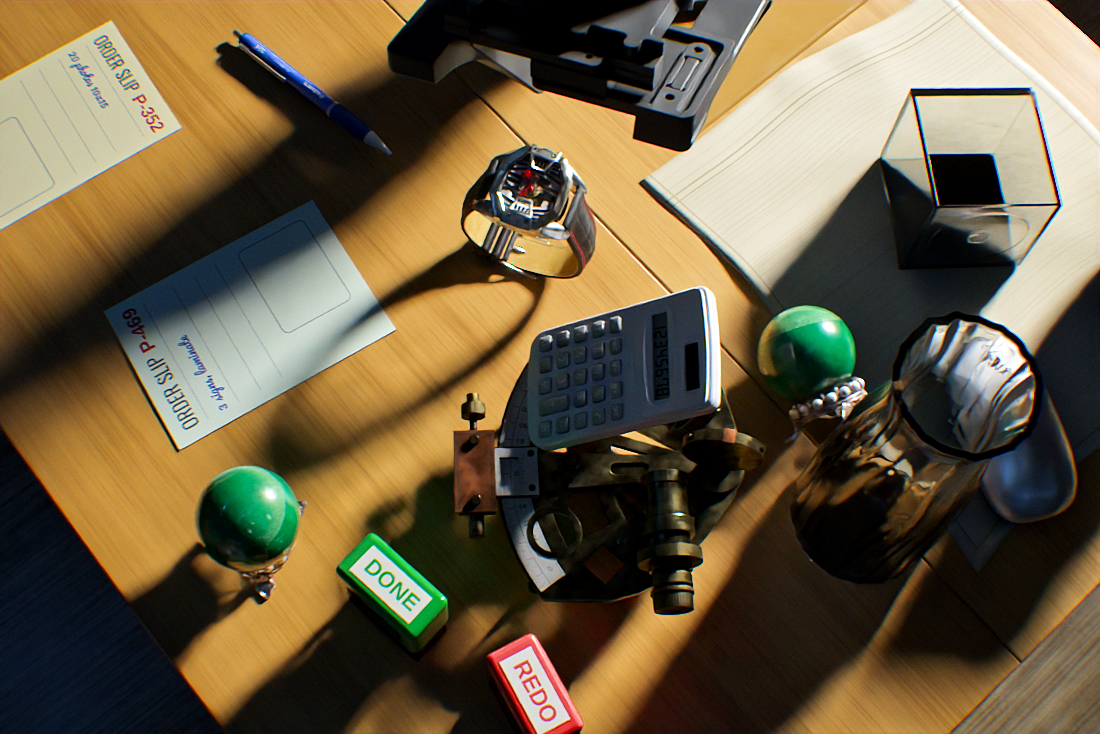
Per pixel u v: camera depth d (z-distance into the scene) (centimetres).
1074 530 80.5
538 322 84.7
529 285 85.6
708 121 90.5
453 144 89.3
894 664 77.3
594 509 80.4
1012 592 79.0
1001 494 79.4
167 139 89.0
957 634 78.0
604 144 89.6
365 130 88.4
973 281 86.5
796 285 86.0
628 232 87.2
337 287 85.1
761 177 88.9
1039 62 93.2
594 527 80.0
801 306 80.5
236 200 87.4
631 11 51.1
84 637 166.4
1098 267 87.0
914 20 94.0
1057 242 87.6
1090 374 84.3
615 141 89.7
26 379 82.4
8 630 166.3
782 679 76.9
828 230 87.6
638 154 89.4
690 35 53.0
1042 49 93.7
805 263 86.6
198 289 84.9
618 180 88.6
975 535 80.2
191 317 84.1
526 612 78.0
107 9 92.8
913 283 86.2
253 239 86.2
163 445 81.1
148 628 77.0
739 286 86.0
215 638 76.9
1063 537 80.4
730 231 87.3
